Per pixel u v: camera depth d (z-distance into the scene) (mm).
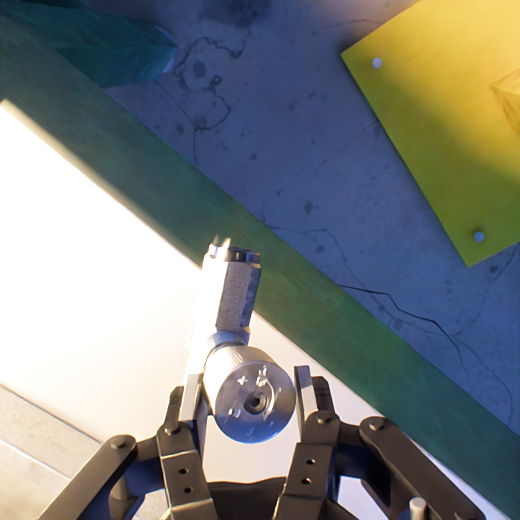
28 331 477
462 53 1092
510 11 1060
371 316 634
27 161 431
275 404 238
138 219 434
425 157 1160
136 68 994
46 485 460
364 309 636
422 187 1179
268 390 236
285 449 480
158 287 449
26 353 484
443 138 1144
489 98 1110
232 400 233
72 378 486
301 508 168
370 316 632
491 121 1123
